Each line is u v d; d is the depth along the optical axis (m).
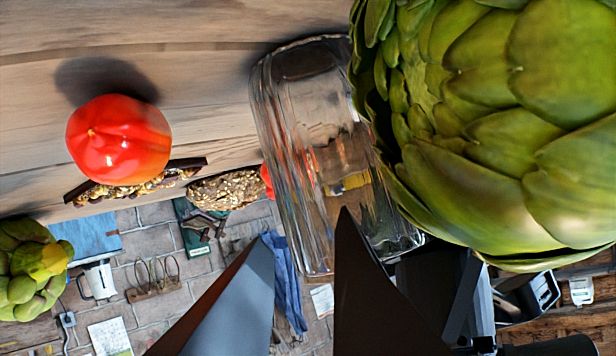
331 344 3.430
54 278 0.393
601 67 0.058
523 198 0.073
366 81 0.131
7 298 0.343
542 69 0.063
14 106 0.158
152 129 0.169
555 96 0.062
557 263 0.092
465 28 0.075
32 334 1.989
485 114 0.078
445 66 0.076
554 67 0.061
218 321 0.118
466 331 0.223
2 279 0.348
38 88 0.152
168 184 0.414
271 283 0.146
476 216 0.083
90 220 2.200
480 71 0.071
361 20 0.108
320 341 3.377
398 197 0.105
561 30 0.059
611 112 0.060
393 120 0.111
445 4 0.079
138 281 2.600
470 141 0.079
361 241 0.112
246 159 0.484
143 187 0.394
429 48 0.082
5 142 0.193
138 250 2.712
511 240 0.084
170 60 0.172
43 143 0.217
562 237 0.075
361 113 0.127
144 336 2.604
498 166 0.076
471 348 0.230
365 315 0.084
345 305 0.090
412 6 0.080
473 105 0.079
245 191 0.550
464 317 0.220
